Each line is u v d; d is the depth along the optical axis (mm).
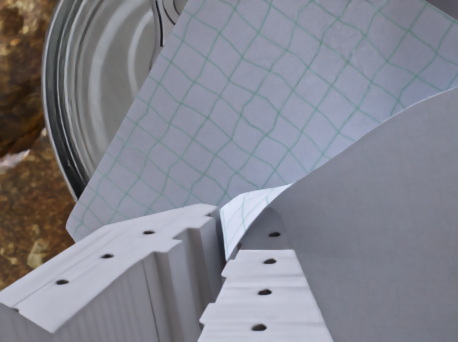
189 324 156
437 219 159
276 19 157
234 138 171
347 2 151
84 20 185
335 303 174
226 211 158
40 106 265
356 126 159
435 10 147
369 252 166
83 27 186
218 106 169
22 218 263
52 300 136
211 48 165
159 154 179
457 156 151
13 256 266
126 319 143
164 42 177
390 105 155
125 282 143
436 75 151
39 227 263
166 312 154
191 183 179
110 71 187
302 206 163
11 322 117
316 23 155
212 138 173
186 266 154
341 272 170
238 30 161
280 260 142
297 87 161
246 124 168
